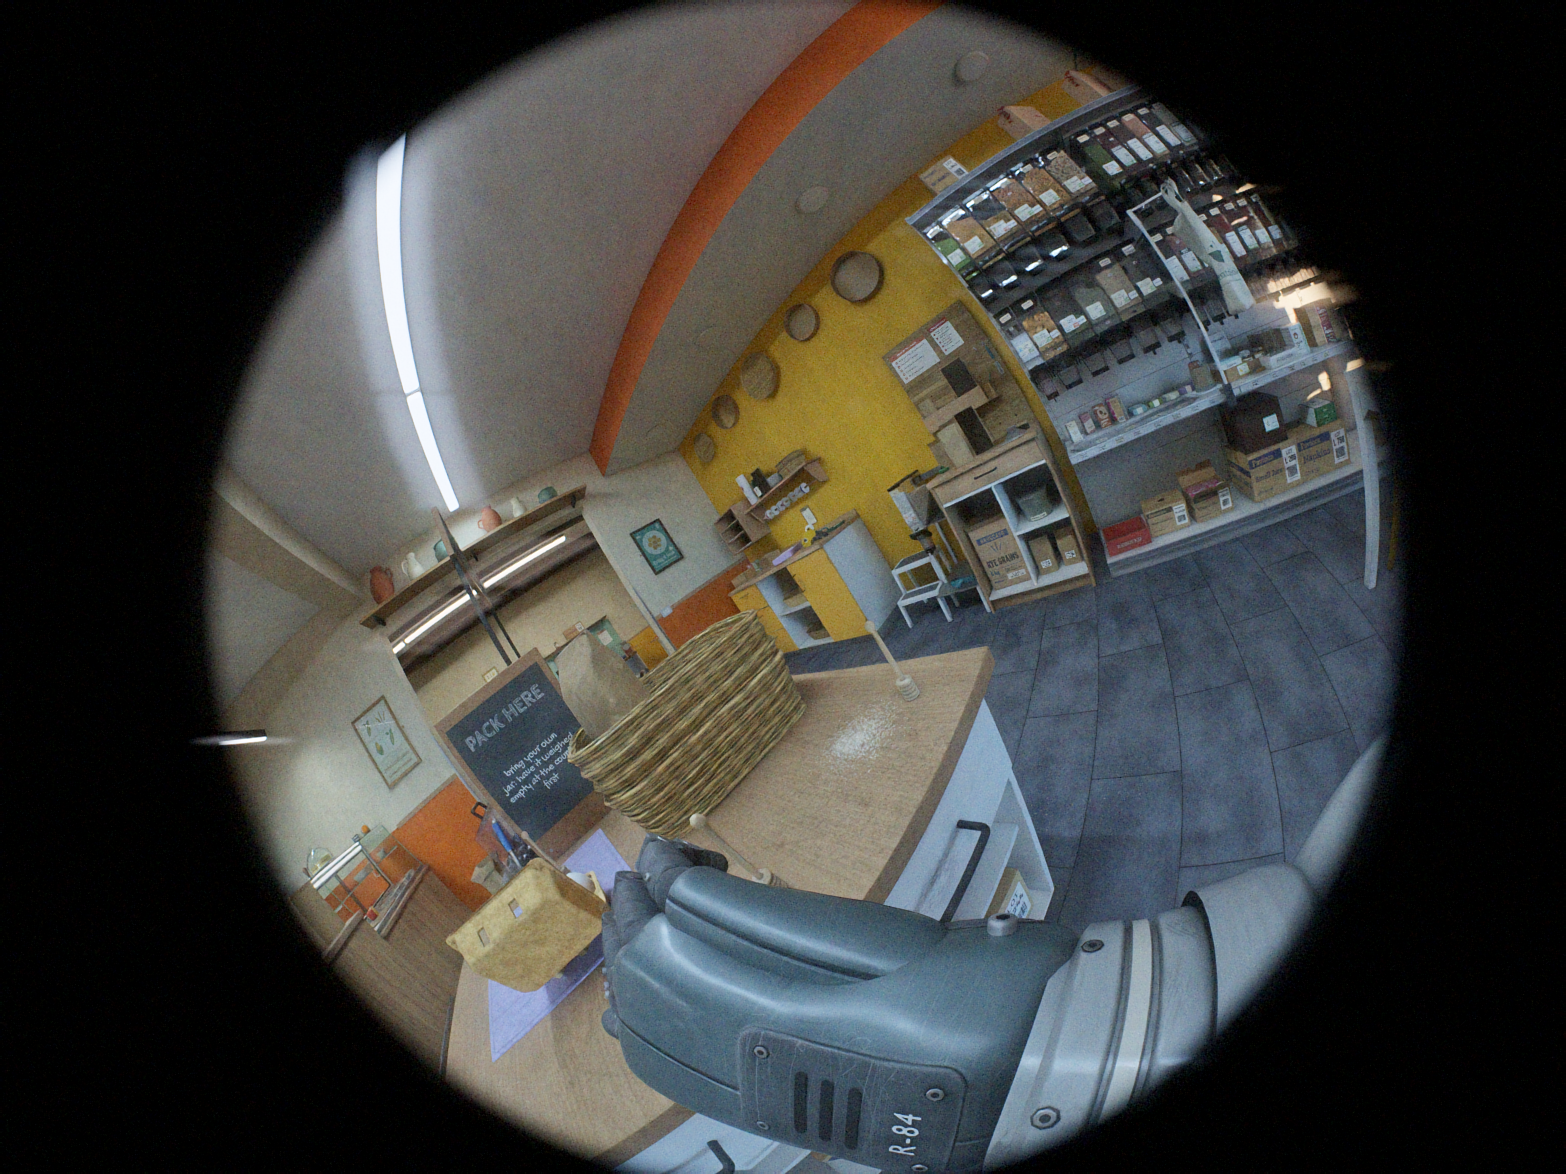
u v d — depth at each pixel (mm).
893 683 454
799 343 2381
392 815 1219
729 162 914
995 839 469
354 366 530
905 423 2288
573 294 1361
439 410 1277
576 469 3101
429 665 3998
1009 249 964
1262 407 554
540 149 405
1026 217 797
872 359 2153
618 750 347
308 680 924
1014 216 833
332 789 842
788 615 3467
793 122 669
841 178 1114
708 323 2031
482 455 1976
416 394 993
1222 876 246
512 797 442
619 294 1609
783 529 3582
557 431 2523
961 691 353
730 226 1230
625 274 1475
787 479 2954
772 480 3074
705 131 722
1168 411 908
